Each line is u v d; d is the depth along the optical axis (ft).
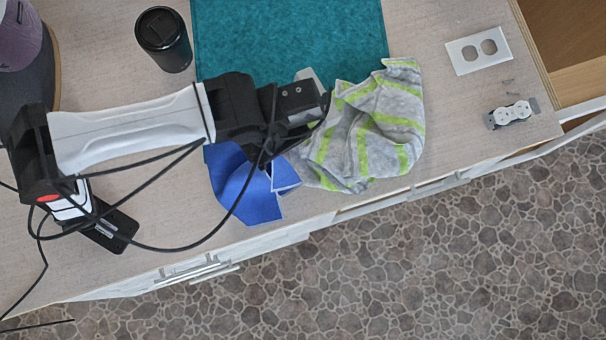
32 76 3.478
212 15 3.880
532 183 6.719
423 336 6.436
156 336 6.447
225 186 3.599
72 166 2.267
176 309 6.496
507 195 6.697
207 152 3.688
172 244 3.639
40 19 3.506
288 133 2.930
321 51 3.834
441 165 3.716
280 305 6.499
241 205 3.660
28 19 3.304
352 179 3.619
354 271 6.558
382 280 6.540
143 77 3.823
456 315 6.473
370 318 6.471
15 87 3.472
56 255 3.630
